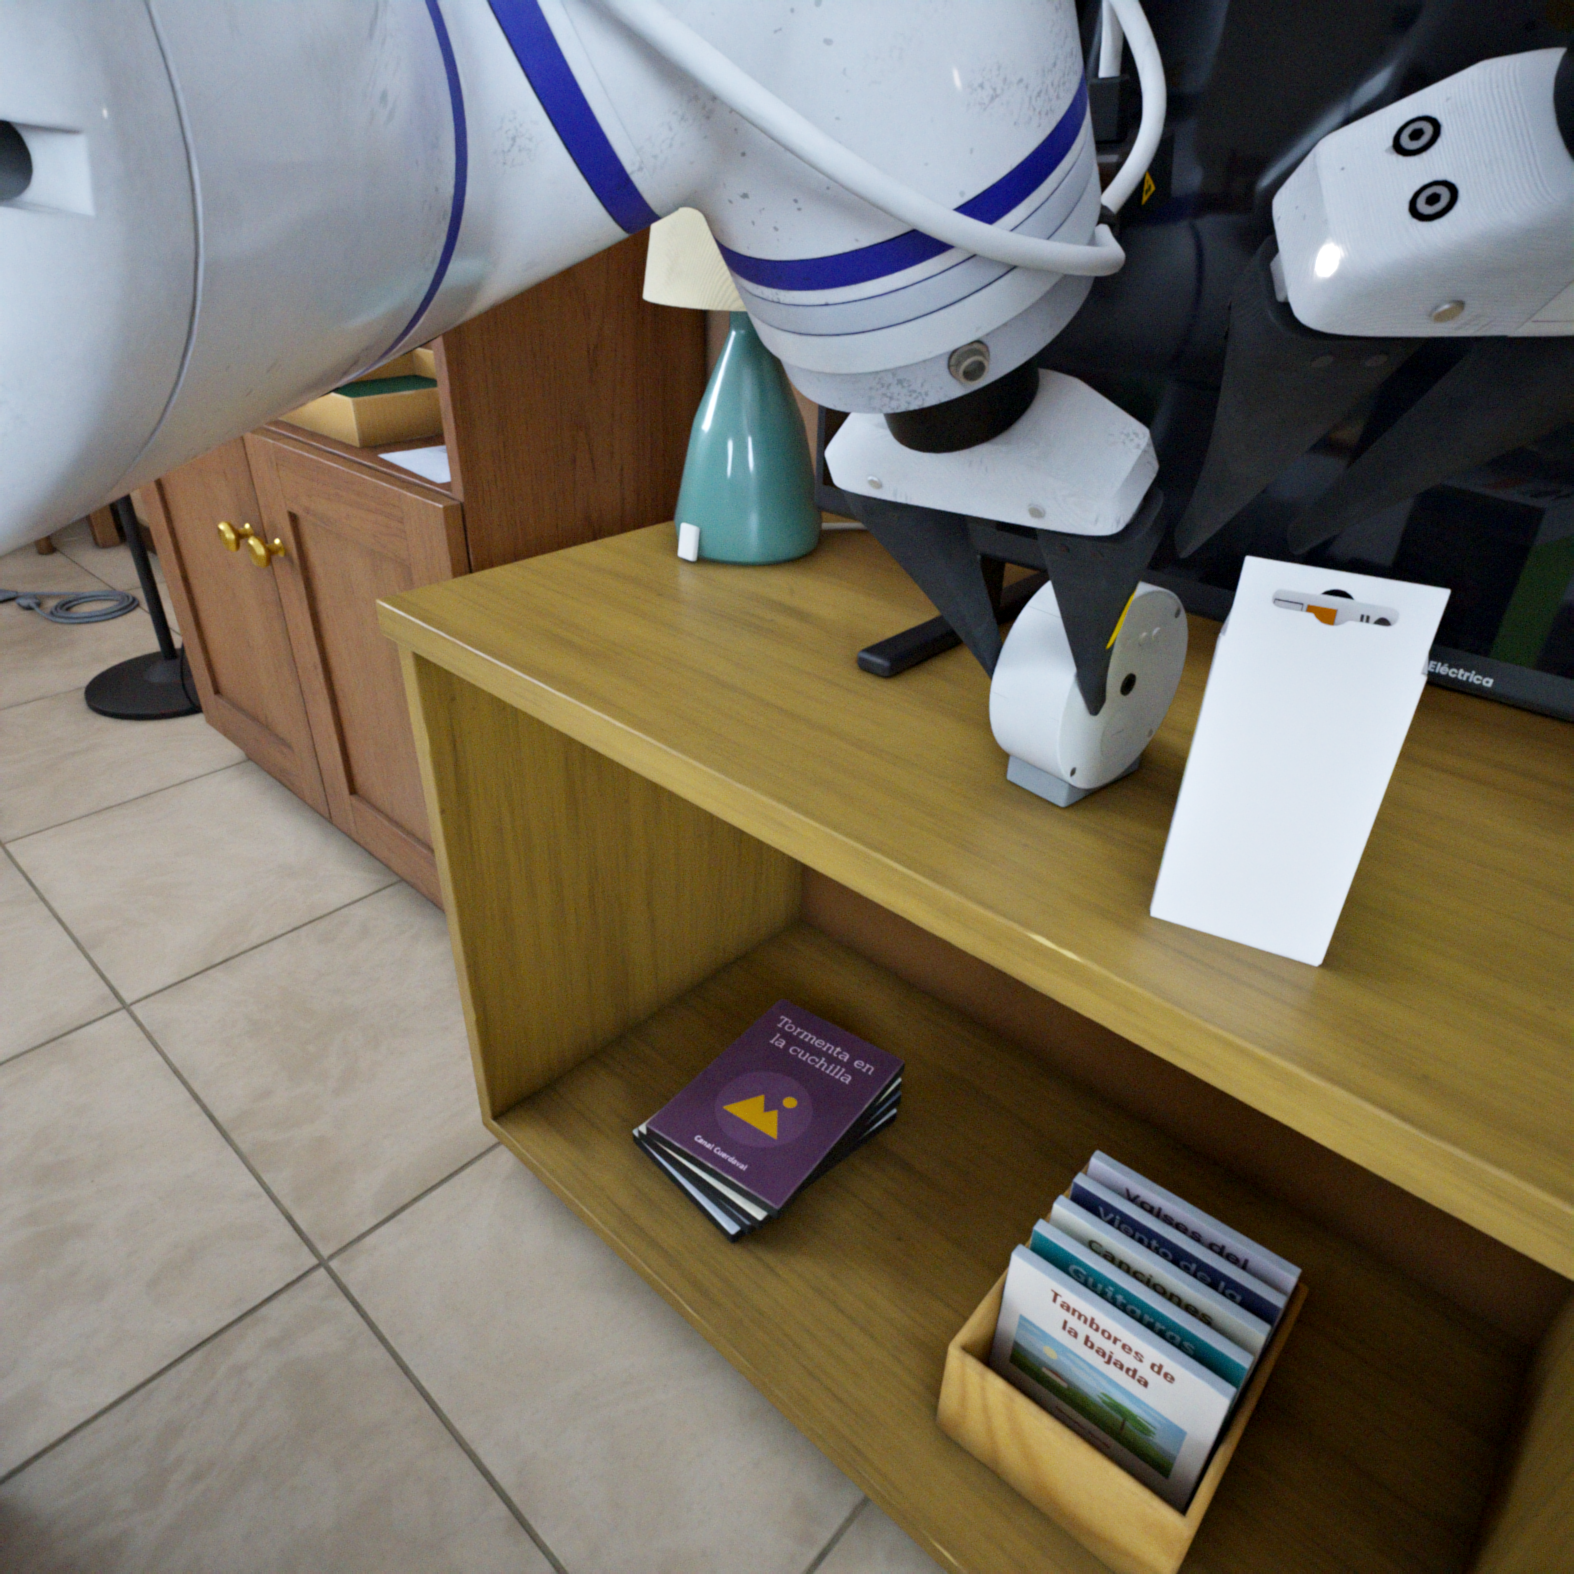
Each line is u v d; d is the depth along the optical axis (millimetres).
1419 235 189
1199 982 376
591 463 965
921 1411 715
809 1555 710
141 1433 767
